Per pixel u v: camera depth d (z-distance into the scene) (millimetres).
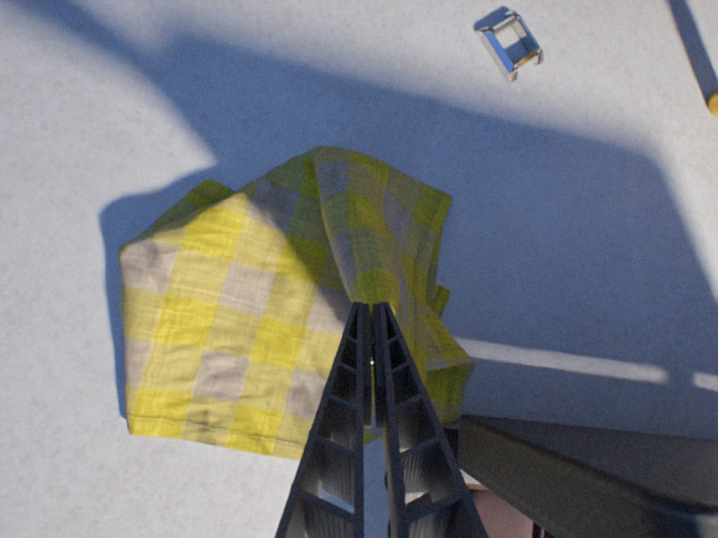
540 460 107
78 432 177
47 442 174
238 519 187
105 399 180
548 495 102
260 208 189
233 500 188
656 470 96
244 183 199
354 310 97
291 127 205
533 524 184
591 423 228
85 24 189
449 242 218
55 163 182
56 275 179
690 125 257
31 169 180
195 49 198
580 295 232
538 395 223
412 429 74
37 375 175
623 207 242
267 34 206
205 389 186
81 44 188
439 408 202
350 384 79
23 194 179
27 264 177
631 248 242
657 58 255
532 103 235
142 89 192
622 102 248
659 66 255
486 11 233
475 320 218
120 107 189
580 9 246
